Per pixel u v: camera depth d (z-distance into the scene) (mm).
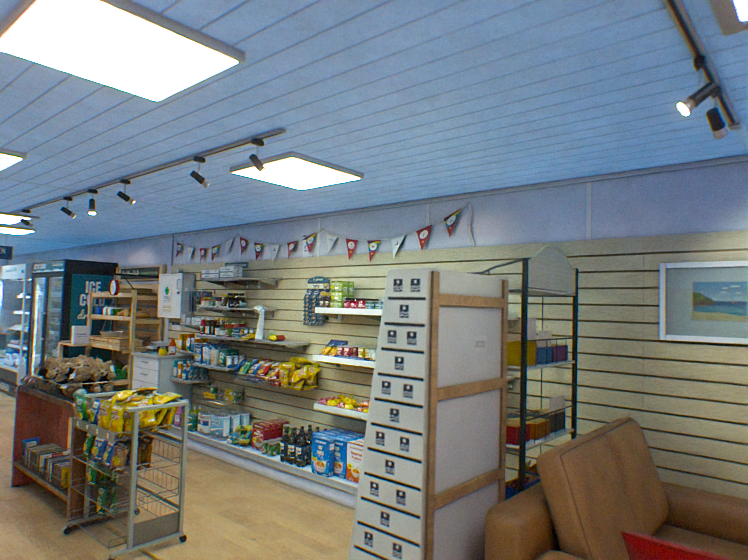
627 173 3172
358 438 4226
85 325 7276
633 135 2547
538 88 2046
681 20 1514
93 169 3514
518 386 3543
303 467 4366
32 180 3893
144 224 5941
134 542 3067
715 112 1916
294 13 1576
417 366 1989
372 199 4219
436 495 2004
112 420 3060
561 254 2817
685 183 2979
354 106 2283
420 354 1983
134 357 6243
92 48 1752
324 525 3609
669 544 1758
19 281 9707
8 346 8864
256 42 1752
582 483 2065
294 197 4229
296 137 2725
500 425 2393
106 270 7493
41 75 2059
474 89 2073
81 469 3465
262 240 5479
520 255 3584
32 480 4264
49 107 2401
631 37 1652
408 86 2063
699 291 2880
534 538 1987
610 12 1519
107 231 6632
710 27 1582
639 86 2002
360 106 2281
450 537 2086
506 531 1984
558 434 2776
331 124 2516
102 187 3974
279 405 5133
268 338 4955
